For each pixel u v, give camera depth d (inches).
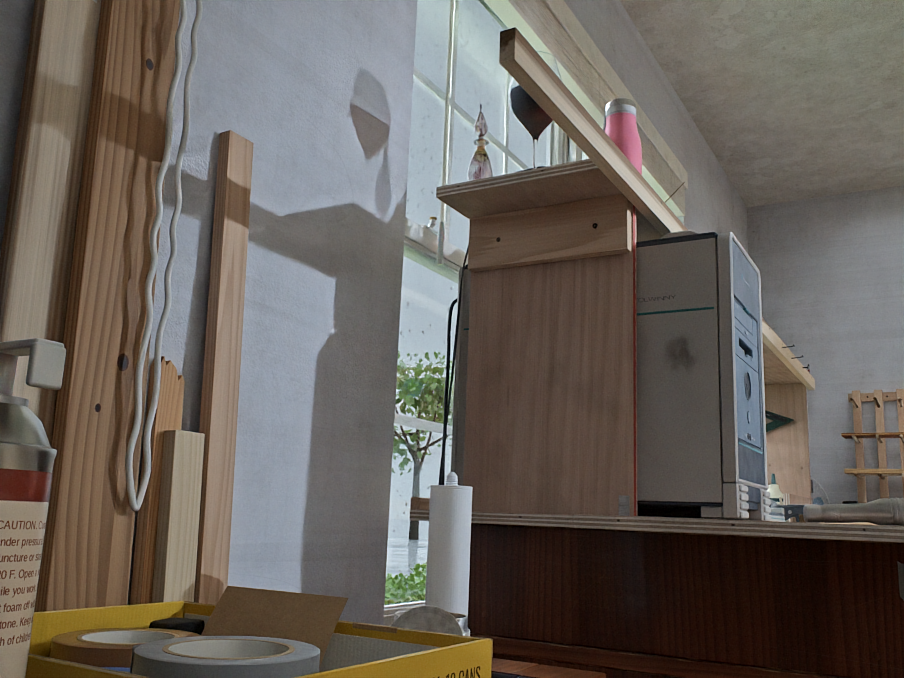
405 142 58.61
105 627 31.15
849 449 151.53
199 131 41.89
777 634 42.74
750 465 49.34
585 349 50.42
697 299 48.52
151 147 36.14
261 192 45.52
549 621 48.85
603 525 42.96
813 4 103.53
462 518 37.94
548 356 51.56
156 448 37.27
